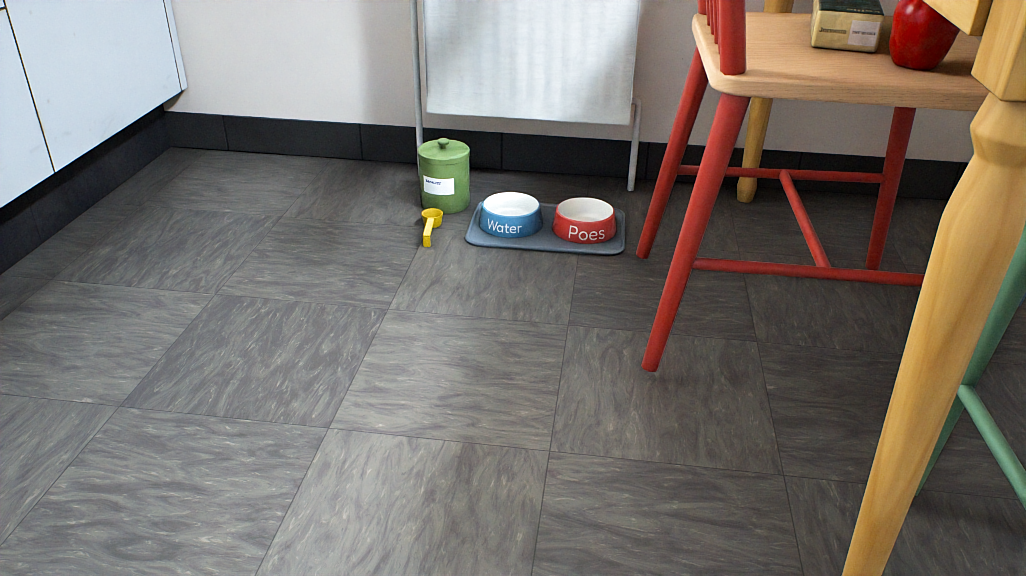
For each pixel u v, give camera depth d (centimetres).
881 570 82.1
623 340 132.6
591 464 108.1
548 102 168.8
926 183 179.1
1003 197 60.1
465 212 171.4
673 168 141.7
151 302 139.8
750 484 105.5
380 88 185.1
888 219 144.7
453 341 131.5
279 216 168.3
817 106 174.4
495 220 160.6
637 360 128.0
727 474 107.0
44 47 142.5
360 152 193.1
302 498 102.1
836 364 128.0
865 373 126.2
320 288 144.6
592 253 156.6
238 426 113.3
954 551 96.7
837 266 154.6
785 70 102.7
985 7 58.7
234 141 196.0
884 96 98.7
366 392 120.1
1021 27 53.8
